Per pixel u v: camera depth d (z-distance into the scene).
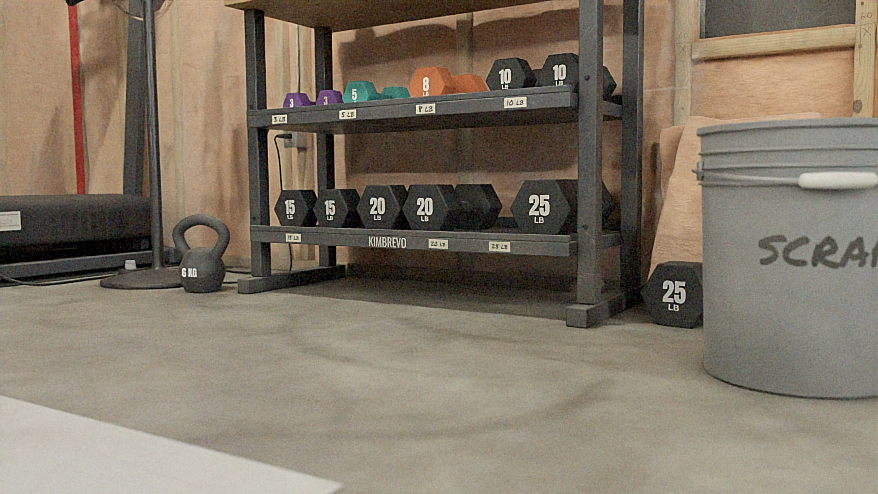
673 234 1.589
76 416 0.932
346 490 0.709
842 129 0.941
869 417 0.911
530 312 1.666
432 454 0.801
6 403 0.990
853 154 0.943
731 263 1.041
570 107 1.482
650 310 1.514
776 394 1.011
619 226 1.814
